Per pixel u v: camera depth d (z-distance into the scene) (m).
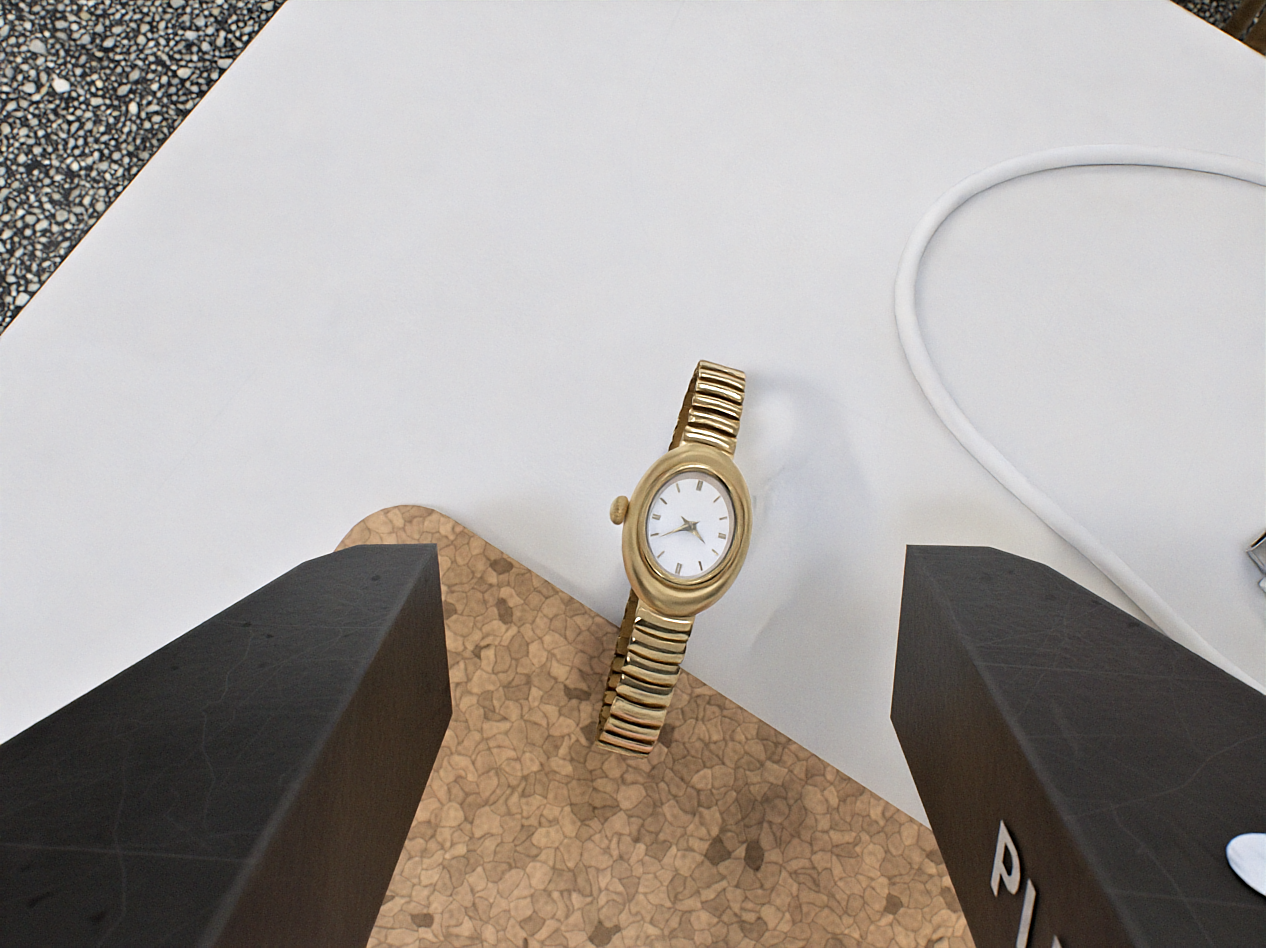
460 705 0.154
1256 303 0.182
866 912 0.152
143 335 0.166
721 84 0.184
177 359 0.166
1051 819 0.070
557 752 0.154
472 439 0.167
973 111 0.187
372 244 0.173
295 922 0.072
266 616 0.099
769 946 0.150
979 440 0.169
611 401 0.170
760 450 0.170
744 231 0.178
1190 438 0.176
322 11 0.182
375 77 0.180
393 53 0.181
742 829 0.153
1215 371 0.179
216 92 0.177
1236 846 0.065
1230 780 0.072
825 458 0.170
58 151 0.972
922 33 0.190
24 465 0.160
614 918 0.149
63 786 0.073
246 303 0.169
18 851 0.067
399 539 0.159
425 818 0.150
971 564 0.109
